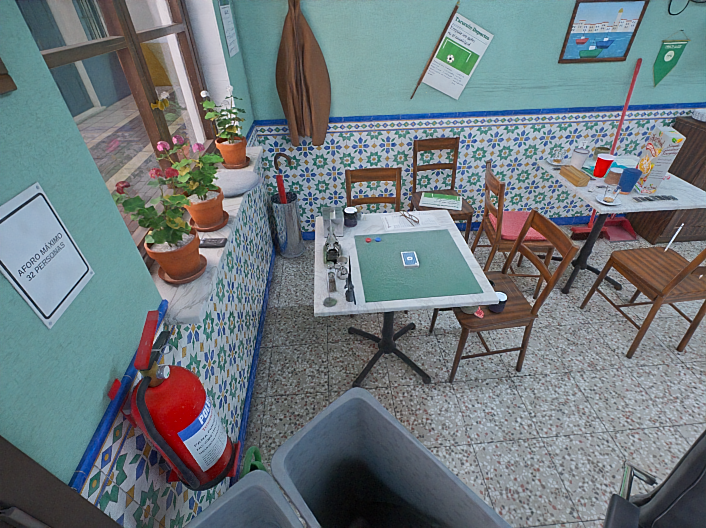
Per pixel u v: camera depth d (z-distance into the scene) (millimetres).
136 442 820
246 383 1772
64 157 652
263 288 2317
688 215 2648
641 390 1820
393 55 2184
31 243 567
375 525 1250
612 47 2250
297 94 2225
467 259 1512
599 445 1605
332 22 2054
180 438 769
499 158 2664
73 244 657
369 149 2541
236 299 1690
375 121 2422
